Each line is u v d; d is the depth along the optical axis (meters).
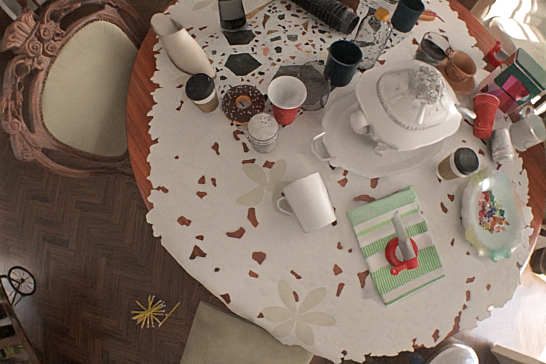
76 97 0.577
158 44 0.685
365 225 0.551
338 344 0.500
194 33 0.689
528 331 1.117
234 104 0.591
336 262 0.544
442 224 0.553
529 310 1.151
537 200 0.556
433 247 0.522
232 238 0.560
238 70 0.653
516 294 1.186
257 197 0.579
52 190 1.408
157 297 1.263
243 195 0.581
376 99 0.457
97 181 1.412
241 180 0.588
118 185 1.403
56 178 1.425
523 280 1.202
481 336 1.146
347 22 0.609
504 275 0.516
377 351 0.494
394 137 0.447
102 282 1.281
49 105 0.516
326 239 0.555
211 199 0.580
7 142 1.507
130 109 0.639
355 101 0.618
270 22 0.690
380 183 0.579
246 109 0.580
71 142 0.599
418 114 0.423
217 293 0.533
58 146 0.569
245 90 0.592
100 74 0.626
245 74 0.649
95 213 1.370
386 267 0.528
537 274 1.149
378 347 0.495
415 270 0.520
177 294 1.266
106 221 1.358
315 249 0.551
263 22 0.690
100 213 1.369
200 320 0.787
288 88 0.553
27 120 1.539
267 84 0.641
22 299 1.248
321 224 0.491
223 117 0.624
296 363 0.742
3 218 1.373
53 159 1.456
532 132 0.513
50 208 1.382
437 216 0.558
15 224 1.362
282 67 0.652
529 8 1.066
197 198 0.581
